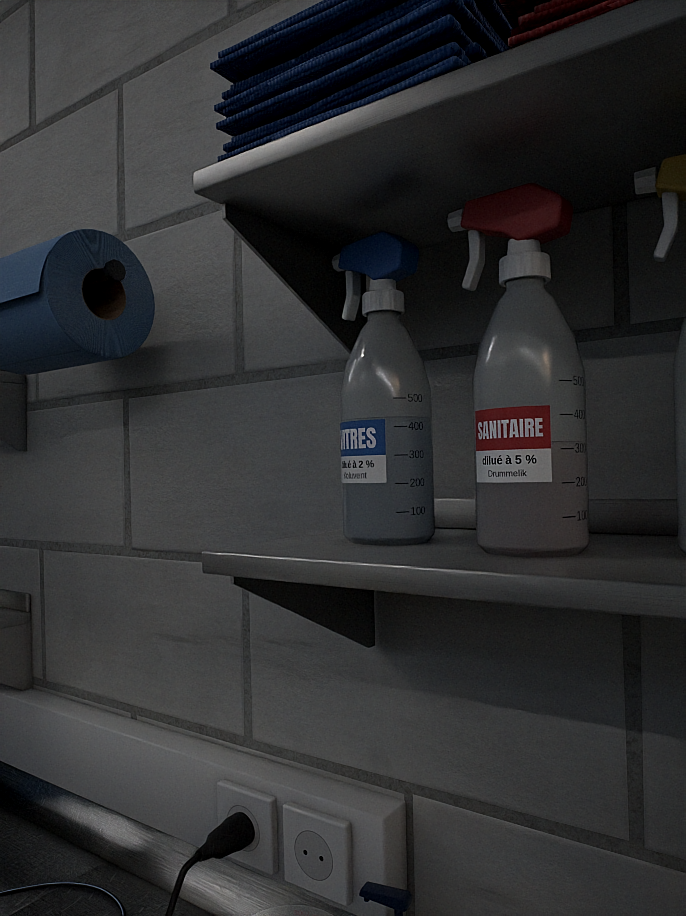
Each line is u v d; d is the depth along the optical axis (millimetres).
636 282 576
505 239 643
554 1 384
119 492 981
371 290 572
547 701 624
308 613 635
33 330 789
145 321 859
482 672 661
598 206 585
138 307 850
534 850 631
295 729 795
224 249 855
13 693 1083
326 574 465
